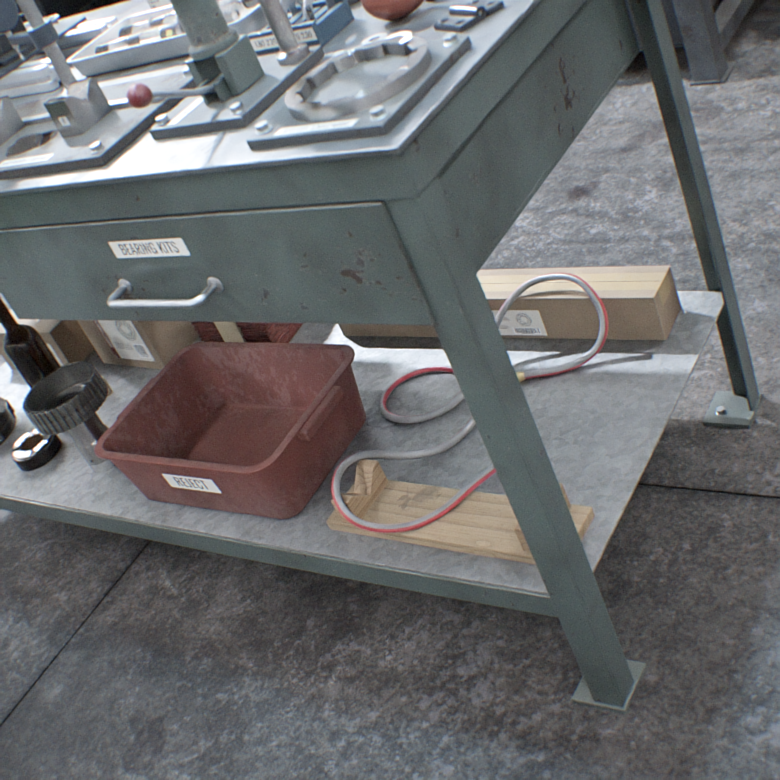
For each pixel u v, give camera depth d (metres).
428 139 1.076
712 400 1.947
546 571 1.391
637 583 1.701
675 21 2.881
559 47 1.362
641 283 1.746
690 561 1.694
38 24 1.471
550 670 1.634
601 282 1.789
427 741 1.615
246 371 1.997
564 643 1.664
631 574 1.720
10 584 2.318
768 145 2.567
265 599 1.990
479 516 1.571
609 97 3.082
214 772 1.715
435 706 1.661
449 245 1.124
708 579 1.654
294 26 1.339
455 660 1.717
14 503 2.133
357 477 1.689
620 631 1.641
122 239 1.347
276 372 1.956
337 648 1.831
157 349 2.262
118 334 2.293
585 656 1.481
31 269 1.499
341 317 1.242
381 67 1.168
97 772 1.803
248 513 1.793
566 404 1.721
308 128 1.104
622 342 1.790
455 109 1.110
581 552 1.392
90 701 1.946
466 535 1.551
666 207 2.518
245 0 1.538
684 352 1.712
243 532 1.771
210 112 1.258
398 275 1.151
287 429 1.947
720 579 1.645
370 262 1.158
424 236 1.103
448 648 1.742
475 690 1.657
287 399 1.985
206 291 1.299
